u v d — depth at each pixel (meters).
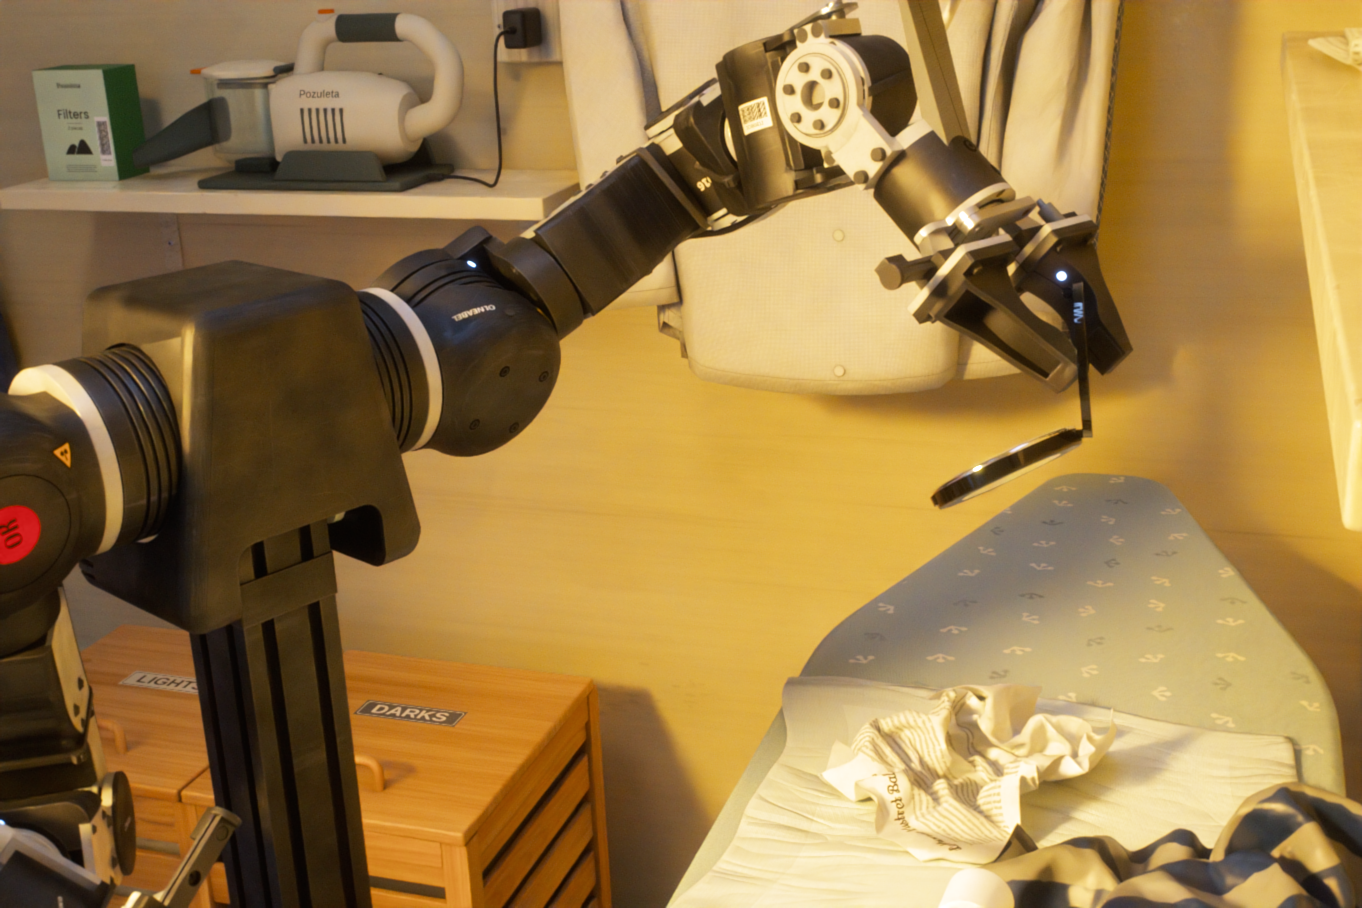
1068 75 1.349
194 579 0.815
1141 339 1.589
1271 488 1.594
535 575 1.898
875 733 1.035
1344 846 0.878
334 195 1.630
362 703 1.763
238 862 0.966
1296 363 1.549
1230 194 1.520
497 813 1.580
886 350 1.466
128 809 0.904
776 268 1.479
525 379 0.961
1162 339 1.582
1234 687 1.158
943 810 0.990
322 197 1.634
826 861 0.968
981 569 1.379
